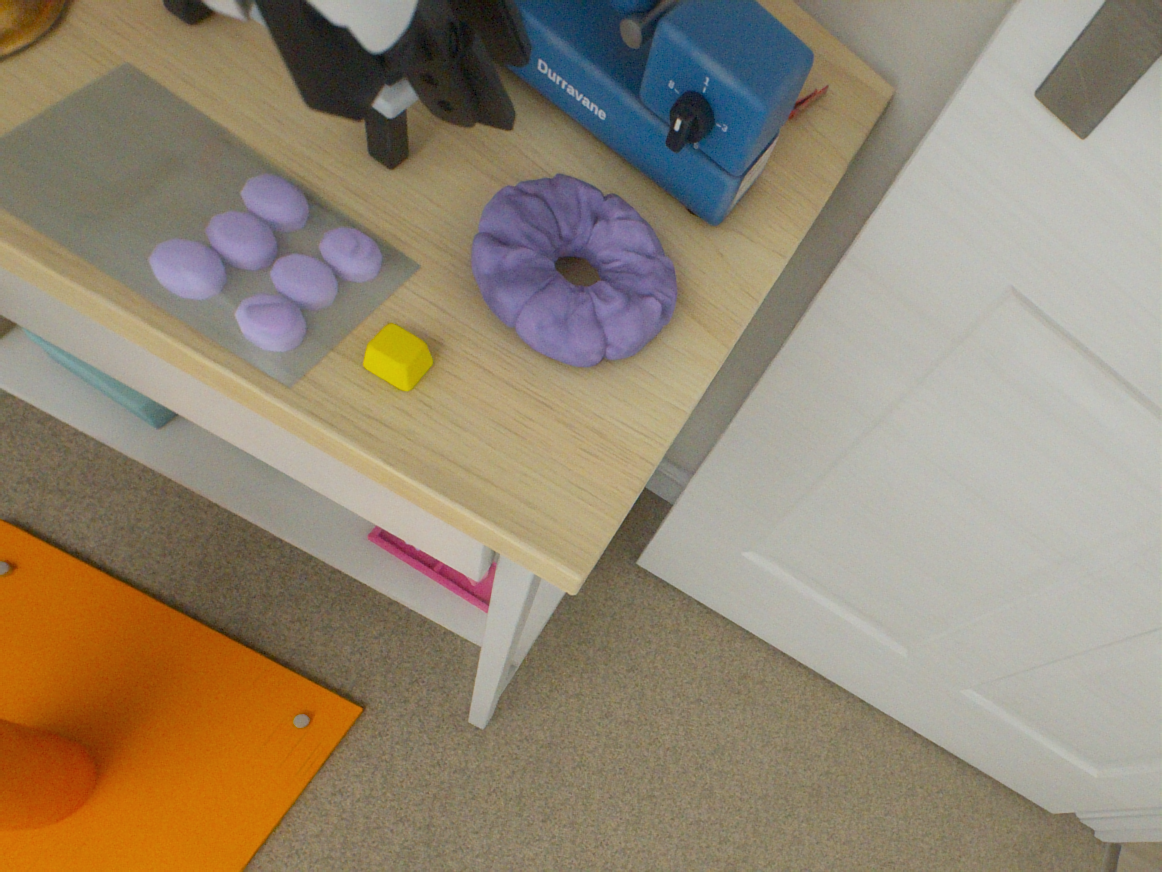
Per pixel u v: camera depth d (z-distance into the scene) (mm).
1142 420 608
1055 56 418
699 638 1227
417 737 1012
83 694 863
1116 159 449
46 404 784
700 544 1068
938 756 1364
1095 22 393
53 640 864
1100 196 471
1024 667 1006
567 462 382
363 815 961
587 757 1101
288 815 927
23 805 728
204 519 973
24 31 322
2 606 853
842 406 722
